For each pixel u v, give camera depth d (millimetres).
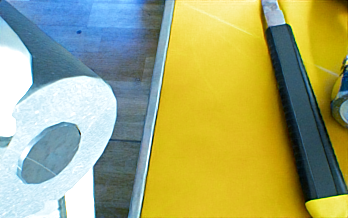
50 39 72
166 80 320
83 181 84
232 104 308
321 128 281
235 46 326
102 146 79
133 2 1739
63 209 82
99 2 1754
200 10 342
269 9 326
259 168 287
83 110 70
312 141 278
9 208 71
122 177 1452
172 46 331
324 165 271
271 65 317
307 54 318
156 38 1660
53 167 72
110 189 1439
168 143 300
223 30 333
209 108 308
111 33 1688
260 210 276
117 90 1585
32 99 62
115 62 1634
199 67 322
